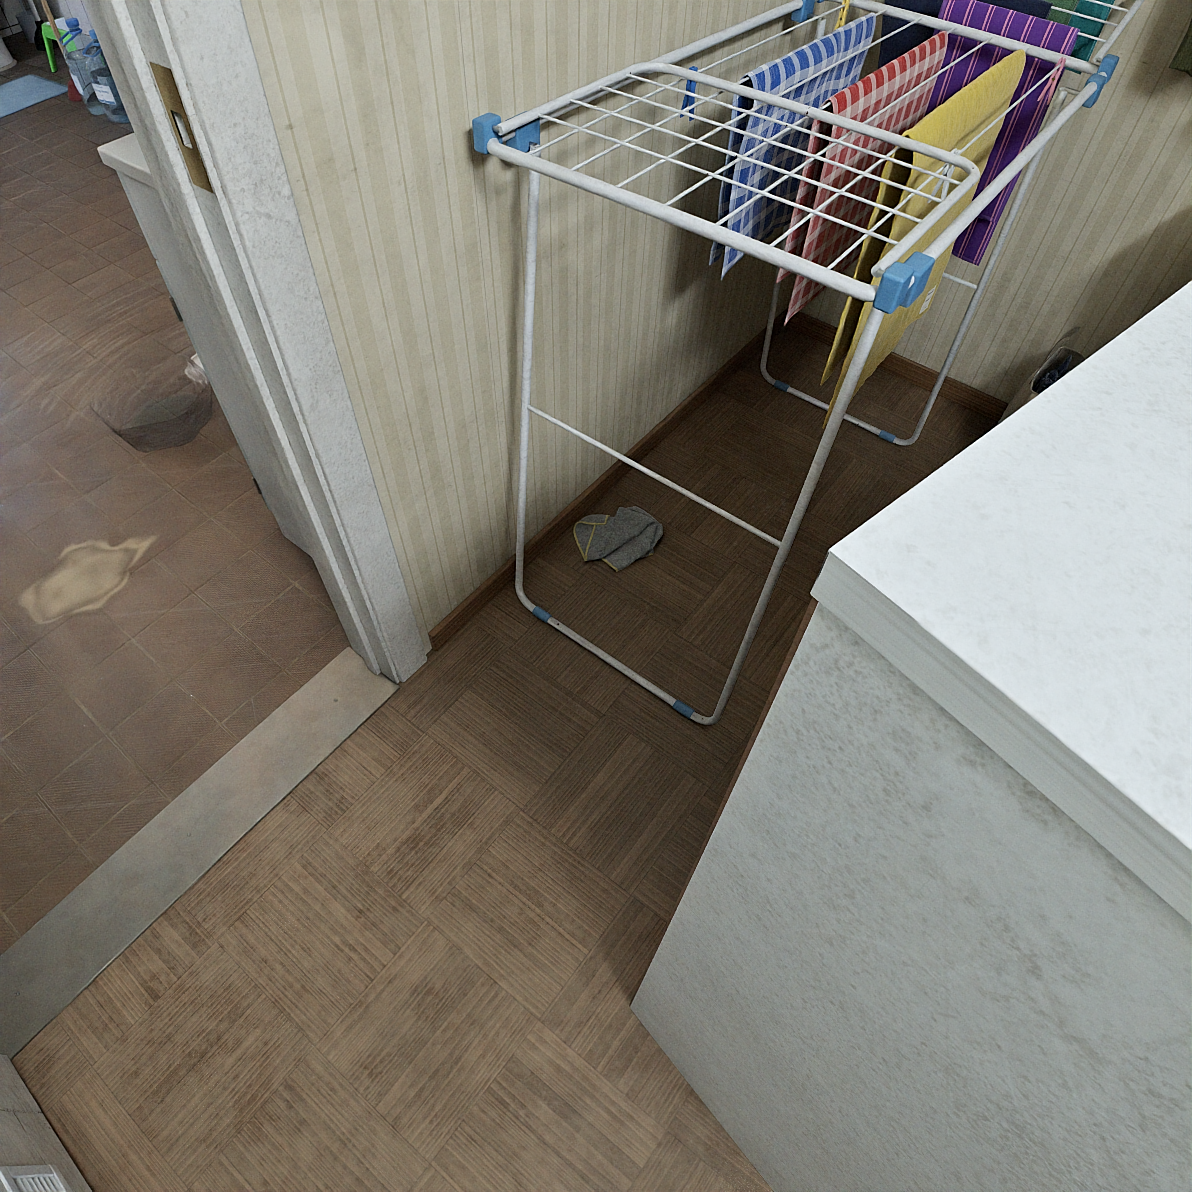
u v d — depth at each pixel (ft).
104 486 5.739
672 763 4.512
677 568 5.393
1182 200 4.630
